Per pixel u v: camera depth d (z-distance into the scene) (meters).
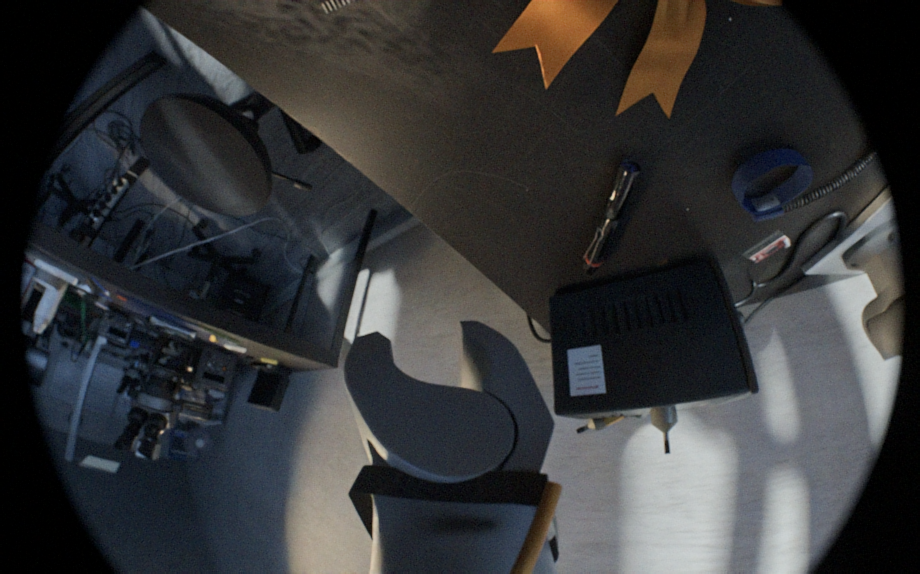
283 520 0.939
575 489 0.439
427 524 0.068
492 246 0.259
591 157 0.161
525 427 0.091
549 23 0.090
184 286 2.029
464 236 0.248
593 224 0.220
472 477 0.073
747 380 0.172
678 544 0.294
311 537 0.791
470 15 0.092
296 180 0.589
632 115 0.129
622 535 0.354
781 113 0.093
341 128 0.150
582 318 0.293
